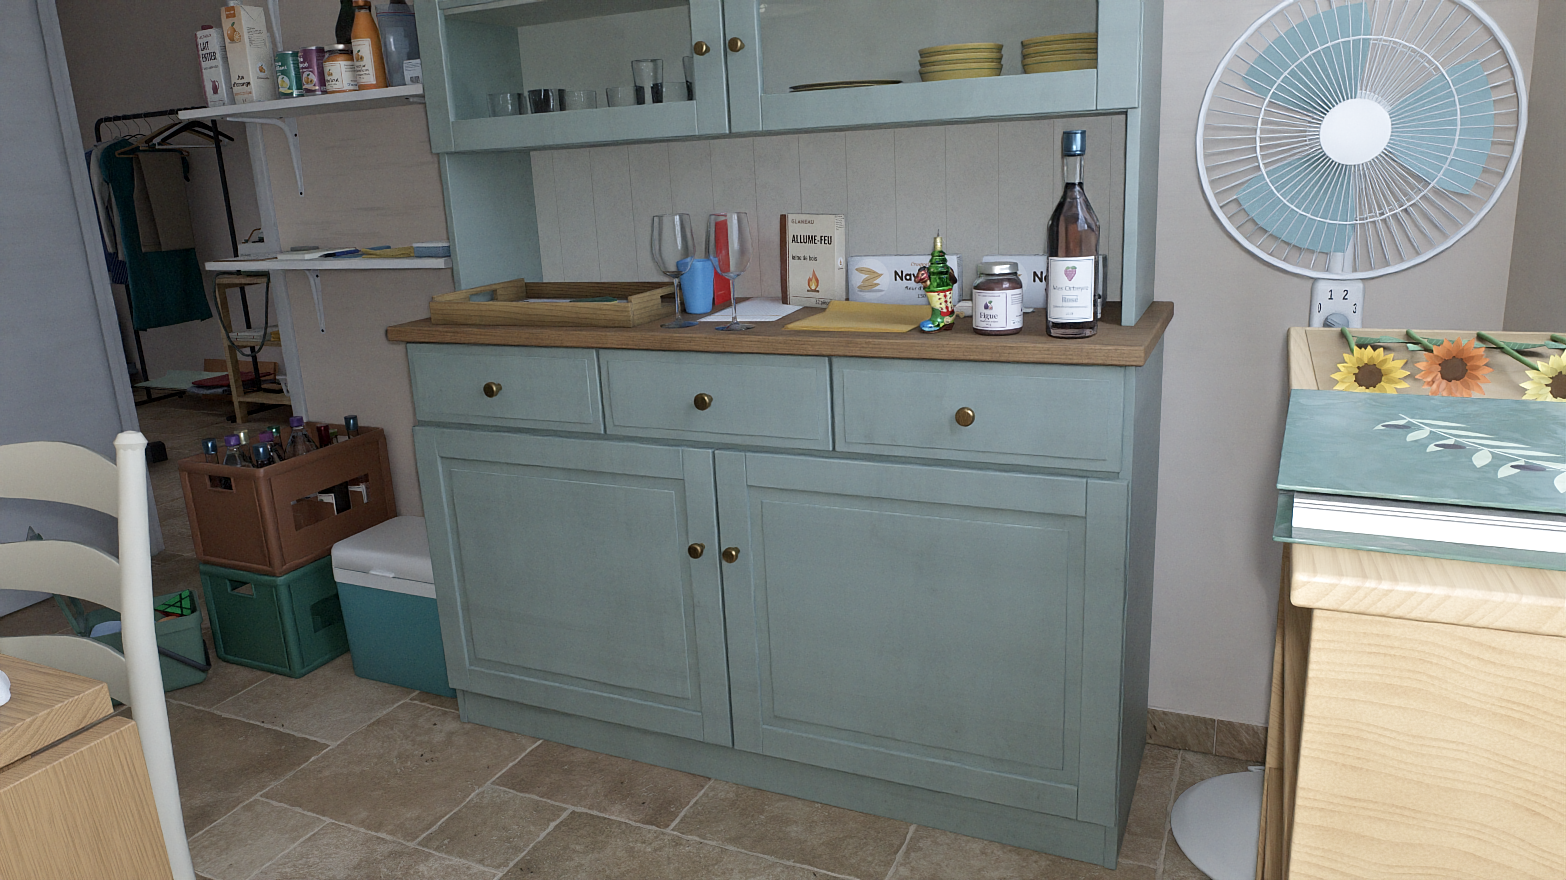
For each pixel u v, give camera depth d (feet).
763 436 5.910
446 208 7.102
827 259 6.496
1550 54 4.827
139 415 18.764
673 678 6.622
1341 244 4.856
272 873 6.059
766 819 6.345
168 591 10.428
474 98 7.203
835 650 6.058
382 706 7.939
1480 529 1.844
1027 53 5.575
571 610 6.843
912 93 5.512
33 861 2.754
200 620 8.312
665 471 6.238
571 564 6.744
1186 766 6.638
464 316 6.694
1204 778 6.501
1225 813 5.938
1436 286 5.600
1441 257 5.556
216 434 16.984
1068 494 5.235
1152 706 6.849
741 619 6.273
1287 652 3.475
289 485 8.239
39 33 10.076
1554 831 1.757
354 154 8.577
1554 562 1.760
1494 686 1.742
